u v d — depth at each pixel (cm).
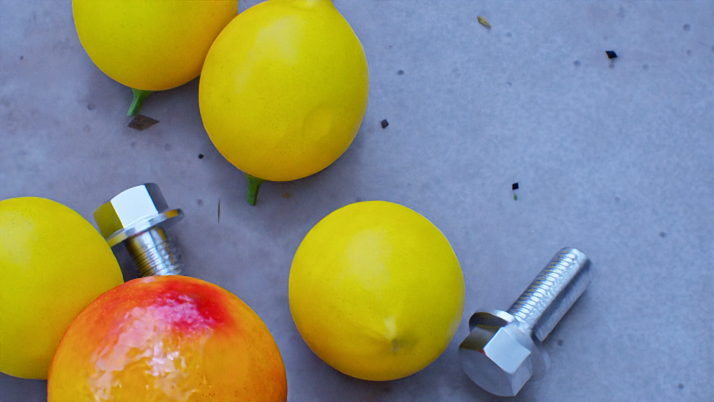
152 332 61.0
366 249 64.6
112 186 71.5
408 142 72.3
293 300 66.2
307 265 65.5
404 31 73.8
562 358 69.7
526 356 66.9
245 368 61.6
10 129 72.2
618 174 72.1
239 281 70.4
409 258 64.6
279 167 68.5
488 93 73.0
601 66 73.5
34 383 69.0
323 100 67.3
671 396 69.3
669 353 69.8
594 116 72.8
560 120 72.7
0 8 73.8
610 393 69.3
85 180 71.6
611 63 73.5
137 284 63.0
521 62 73.4
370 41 73.6
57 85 72.8
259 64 67.0
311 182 71.7
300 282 65.6
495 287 70.5
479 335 67.3
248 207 71.3
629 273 70.8
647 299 70.5
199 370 60.7
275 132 67.3
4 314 64.3
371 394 69.1
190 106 72.6
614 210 71.6
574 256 69.3
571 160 72.2
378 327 63.9
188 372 60.6
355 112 68.5
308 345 66.6
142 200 68.3
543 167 72.1
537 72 73.3
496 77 73.2
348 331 64.4
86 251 65.5
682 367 69.7
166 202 69.5
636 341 70.0
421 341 64.7
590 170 72.1
